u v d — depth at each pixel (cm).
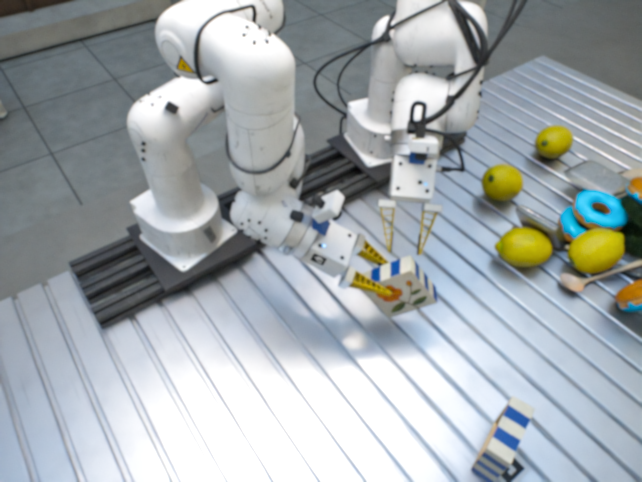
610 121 120.0
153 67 286.7
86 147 233.3
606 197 90.5
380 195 101.0
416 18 63.2
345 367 74.3
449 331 78.7
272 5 56.5
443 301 83.8
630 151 111.7
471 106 66.1
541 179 104.8
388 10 344.1
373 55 89.9
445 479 63.4
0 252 187.2
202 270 82.5
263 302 82.4
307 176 106.2
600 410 69.9
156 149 68.4
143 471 63.9
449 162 108.6
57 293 83.5
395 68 89.3
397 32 65.8
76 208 204.1
